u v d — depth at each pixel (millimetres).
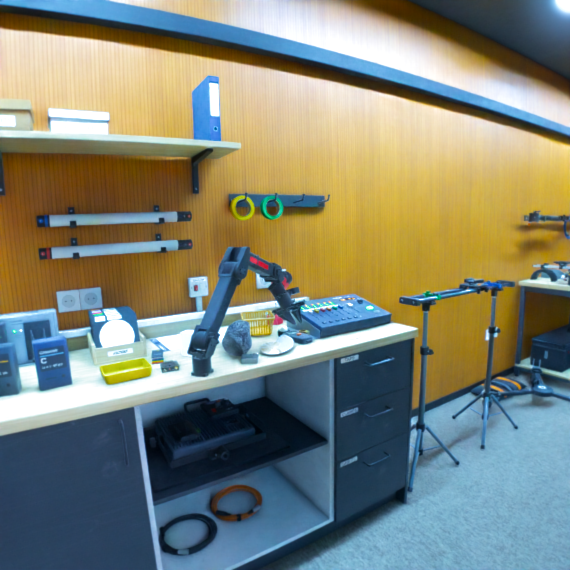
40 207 1412
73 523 1041
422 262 2553
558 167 3450
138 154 1541
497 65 2780
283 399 1834
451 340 2828
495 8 2283
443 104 2497
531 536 1538
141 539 1153
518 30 2550
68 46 1382
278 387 1864
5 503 944
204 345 1190
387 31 2178
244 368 1264
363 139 2174
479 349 3047
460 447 2275
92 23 1402
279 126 1892
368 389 1583
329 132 2049
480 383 3104
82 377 1212
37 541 994
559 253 3636
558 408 2658
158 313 1699
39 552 999
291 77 1892
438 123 2490
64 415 985
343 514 1606
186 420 1600
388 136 2270
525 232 3230
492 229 2949
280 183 1934
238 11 1708
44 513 998
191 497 1763
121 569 1129
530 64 3031
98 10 1365
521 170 3095
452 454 2085
